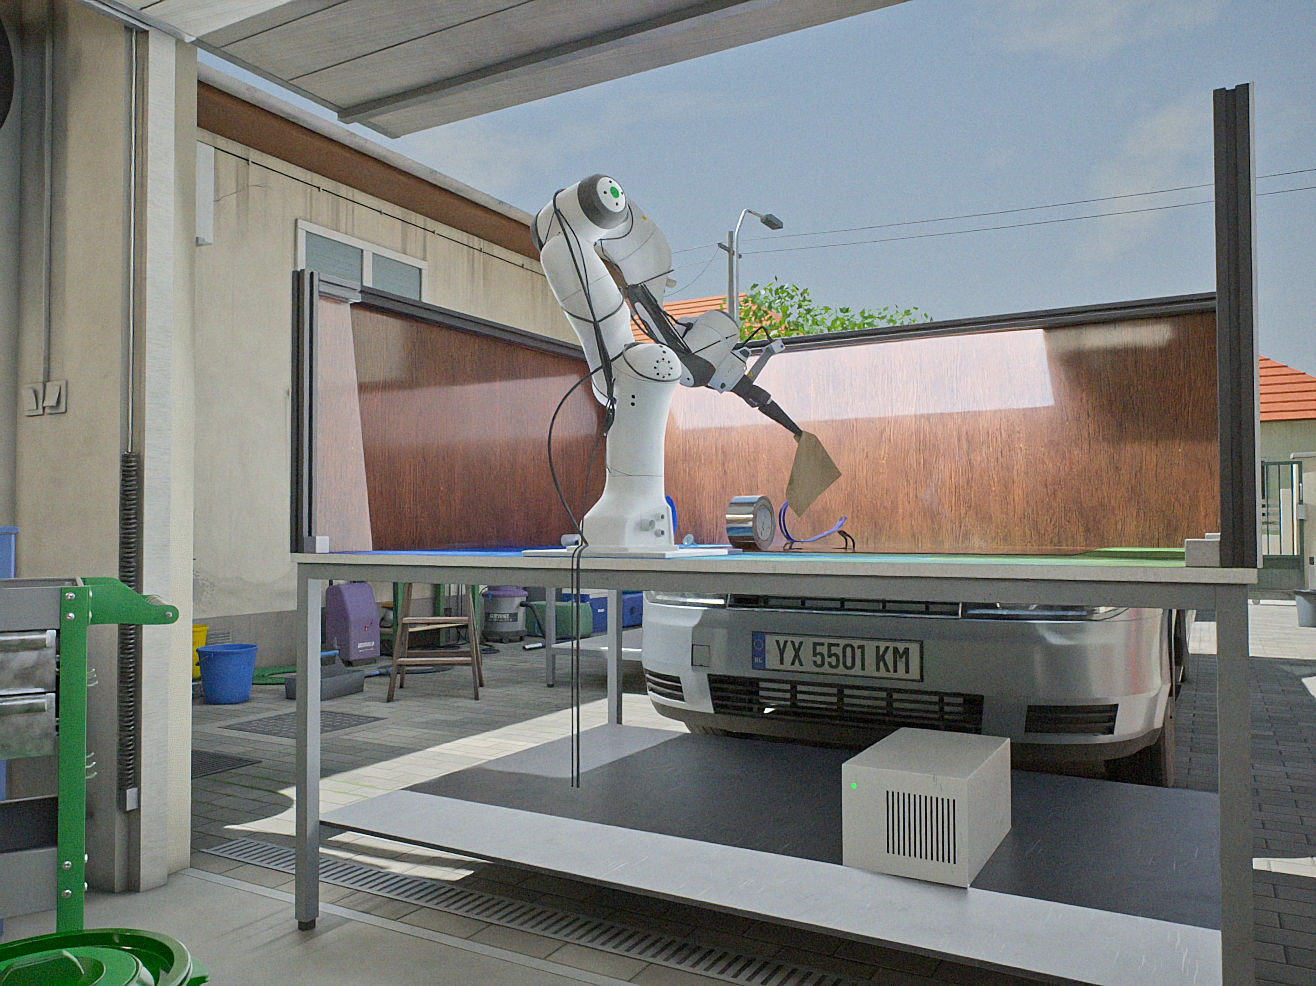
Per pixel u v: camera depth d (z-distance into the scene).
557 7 2.319
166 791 2.403
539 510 2.925
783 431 2.968
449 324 2.544
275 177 6.181
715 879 1.777
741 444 3.037
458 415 2.623
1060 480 2.572
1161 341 2.460
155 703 2.381
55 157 2.525
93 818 2.387
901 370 2.790
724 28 2.418
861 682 2.882
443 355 2.576
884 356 2.816
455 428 2.612
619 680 3.209
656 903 2.268
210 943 2.054
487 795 2.341
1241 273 1.255
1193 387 2.423
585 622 7.771
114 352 2.383
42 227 2.518
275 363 6.161
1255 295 1.247
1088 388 2.543
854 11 2.340
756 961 1.957
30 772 2.524
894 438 2.796
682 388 3.146
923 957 1.980
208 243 5.362
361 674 5.222
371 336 2.360
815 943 2.048
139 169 2.399
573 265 1.805
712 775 2.525
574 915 2.192
